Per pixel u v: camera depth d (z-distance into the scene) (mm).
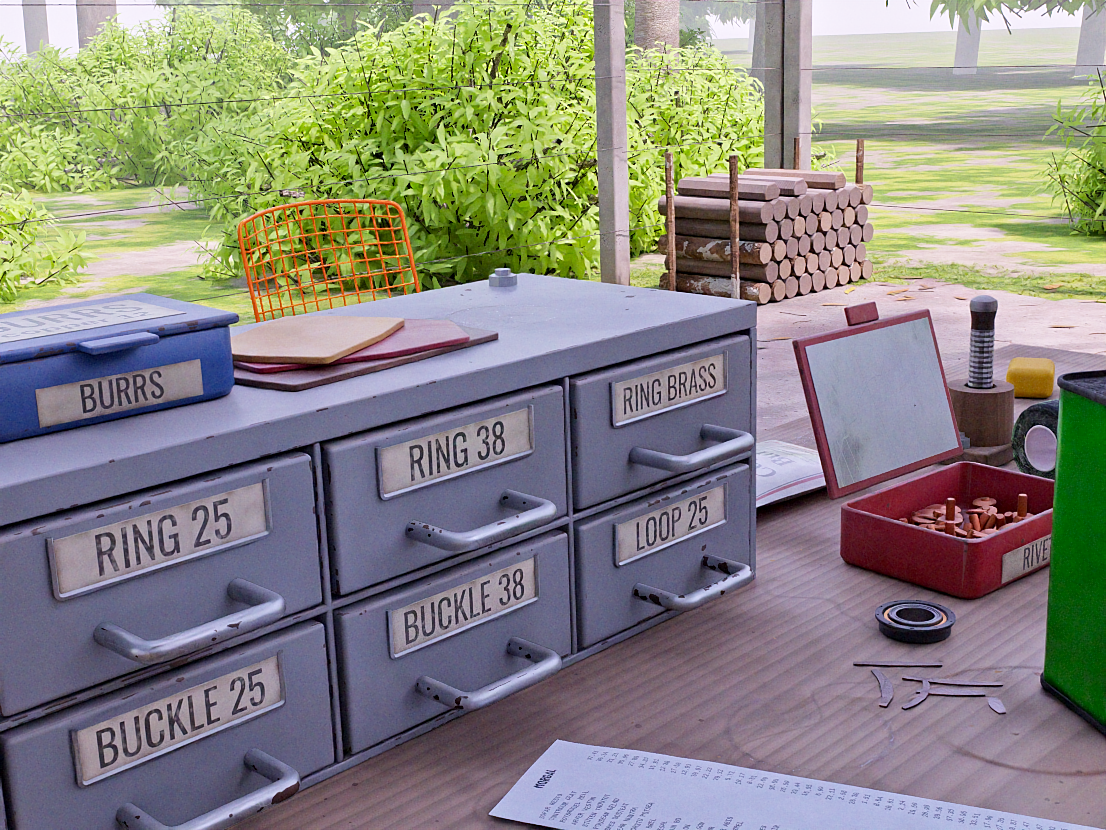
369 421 504
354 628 511
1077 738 527
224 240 6950
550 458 571
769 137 6981
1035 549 680
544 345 577
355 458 499
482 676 562
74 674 434
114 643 428
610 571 609
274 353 538
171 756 463
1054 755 515
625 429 602
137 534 441
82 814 443
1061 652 550
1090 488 521
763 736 536
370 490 506
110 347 460
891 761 515
